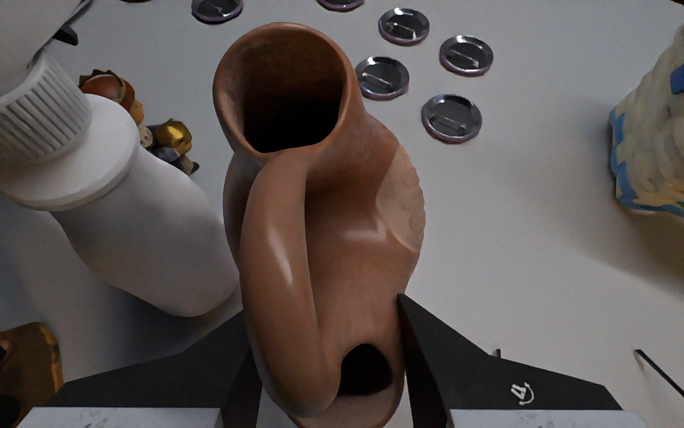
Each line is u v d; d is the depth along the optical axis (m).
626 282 0.285
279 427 0.234
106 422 0.070
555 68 0.389
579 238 0.300
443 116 0.350
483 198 0.315
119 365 0.248
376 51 0.393
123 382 0.081
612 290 0.281
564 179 0.326
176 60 0.378
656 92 0.275
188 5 0.418
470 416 0.072
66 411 0.072
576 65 0.392
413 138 0.342
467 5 0.432
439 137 0.343
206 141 0.333
